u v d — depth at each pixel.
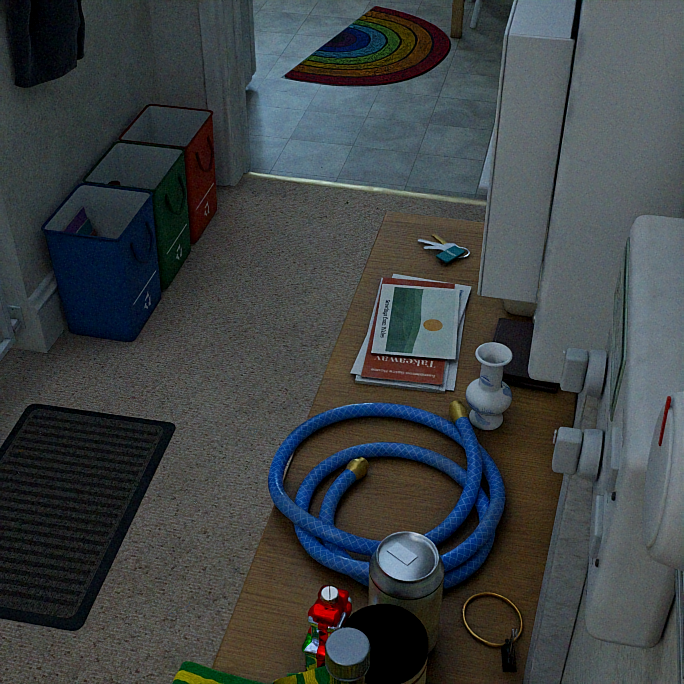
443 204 3.217
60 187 2.620
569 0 0.511
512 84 0.491
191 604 2.025
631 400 0.366
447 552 1.000
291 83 3.913
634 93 0.468
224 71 3.060
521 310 1.334
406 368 1.251
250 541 2.151
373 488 1.106
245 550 2.132
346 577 1.012
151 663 1.919
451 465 1.111
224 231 3.093
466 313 1.351
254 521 2.194
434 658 0.940
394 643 0.886
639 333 0.393
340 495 1.081
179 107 3.009
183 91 3.146
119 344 2.667
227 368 2.591
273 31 4.316
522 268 0.554
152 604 2.025
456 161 3.434
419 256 1.457
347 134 3.586
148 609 2.015
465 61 4.076
